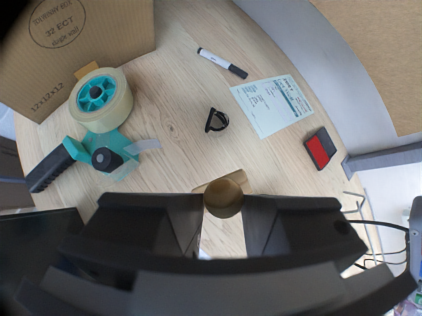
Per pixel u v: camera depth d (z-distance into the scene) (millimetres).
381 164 342
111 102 163
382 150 345
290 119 361
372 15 78
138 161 223
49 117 138
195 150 266
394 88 116
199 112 274
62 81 120
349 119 387
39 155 129
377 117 315
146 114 232
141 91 228
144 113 231
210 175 273
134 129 222
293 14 279
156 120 240
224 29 314
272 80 354
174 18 257
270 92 346
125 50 183
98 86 153
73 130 168
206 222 262
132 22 139
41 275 51
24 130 104
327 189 393
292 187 344
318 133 397
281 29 338
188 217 65
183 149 257
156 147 238
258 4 309
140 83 227
